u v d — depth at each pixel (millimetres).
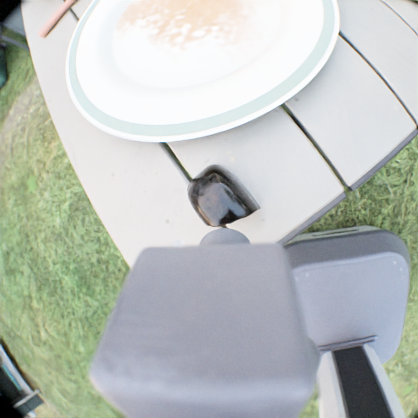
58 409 1229
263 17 148
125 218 179
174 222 171
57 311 1088
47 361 1155
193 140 166
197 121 146
